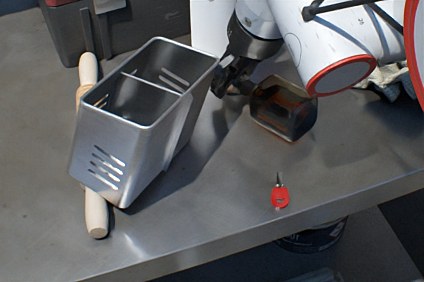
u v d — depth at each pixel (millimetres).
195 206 889
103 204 854
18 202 889
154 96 863
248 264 1574
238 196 901
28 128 984
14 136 972
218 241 858
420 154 951
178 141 915
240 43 889
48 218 871
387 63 754
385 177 923
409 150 957
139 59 913
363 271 1558
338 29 725
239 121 997
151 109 876
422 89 403
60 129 983
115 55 1098
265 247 1608
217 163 941
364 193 913
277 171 931
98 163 828
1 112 1006
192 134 979
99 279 819
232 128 987
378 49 743
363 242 1616
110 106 904
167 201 894
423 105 406
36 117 1000
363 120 998
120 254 835
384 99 1029
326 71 713
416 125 991
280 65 1082
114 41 1077
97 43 1065
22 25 1152
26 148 957
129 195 839
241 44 889
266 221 873
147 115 884
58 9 992
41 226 862
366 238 1624
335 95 1035
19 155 947
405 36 407
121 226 865
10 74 1066
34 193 900
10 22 1158
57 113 1006
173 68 936
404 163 940
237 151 956
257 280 1543
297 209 886
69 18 1011
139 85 866
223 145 964
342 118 1001
